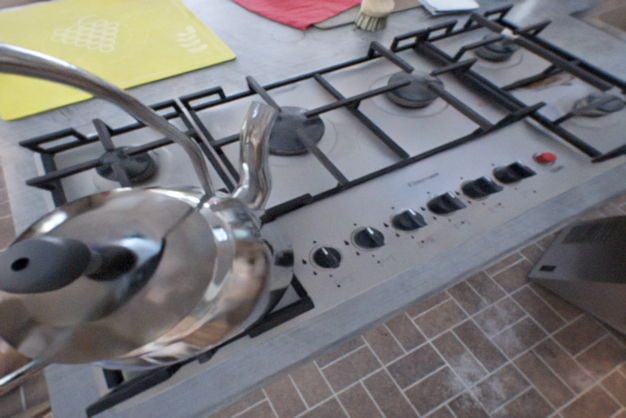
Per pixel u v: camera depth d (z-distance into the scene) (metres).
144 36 0.446
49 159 0.307
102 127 0.296
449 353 0.982
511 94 0.382
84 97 0.375
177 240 0.099
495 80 0.396
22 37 0.443
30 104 0.368
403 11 0.497
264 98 0.321
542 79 0.397
